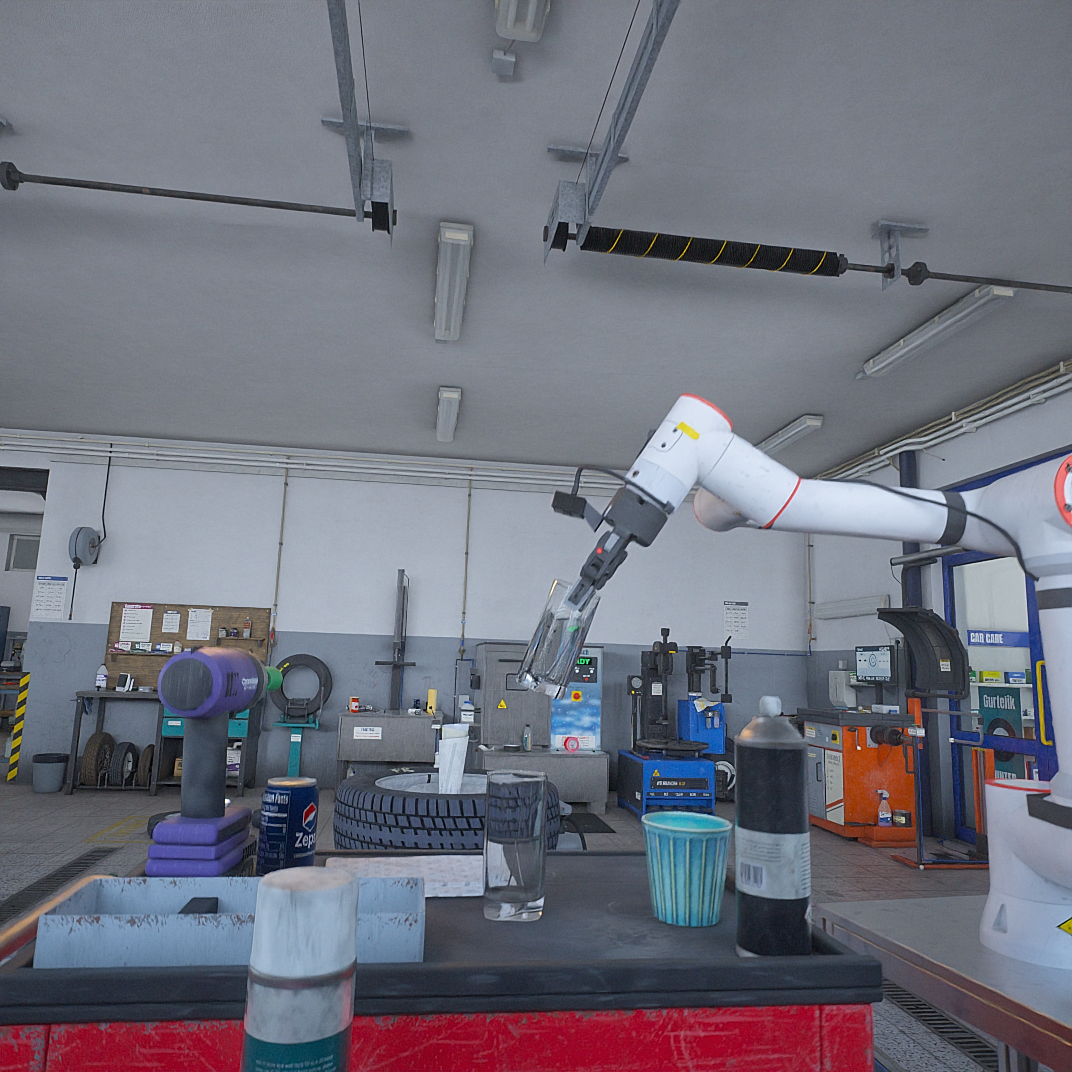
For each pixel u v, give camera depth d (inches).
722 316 192.74
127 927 24.87
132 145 135.24
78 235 165.22
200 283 184.78
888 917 46.77
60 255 173.87
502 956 28.00
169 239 165.59
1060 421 213.24
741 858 29.11
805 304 185.02
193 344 221.38
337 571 322.35
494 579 330.86
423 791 100.97
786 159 133.09
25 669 300.43
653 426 281.92
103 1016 23.25
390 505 329.55
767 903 28.14
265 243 165.88
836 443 295.03
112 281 185.28
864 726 246.41
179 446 319.01
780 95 118.41
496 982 24.90
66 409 285.34
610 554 38.21
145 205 153.28
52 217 158.67
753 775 29.09
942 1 101.02
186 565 314.47
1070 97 116.82
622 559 40.01
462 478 331.82
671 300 185.30
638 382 239.09
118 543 312.16
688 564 343.76
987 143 127.44
